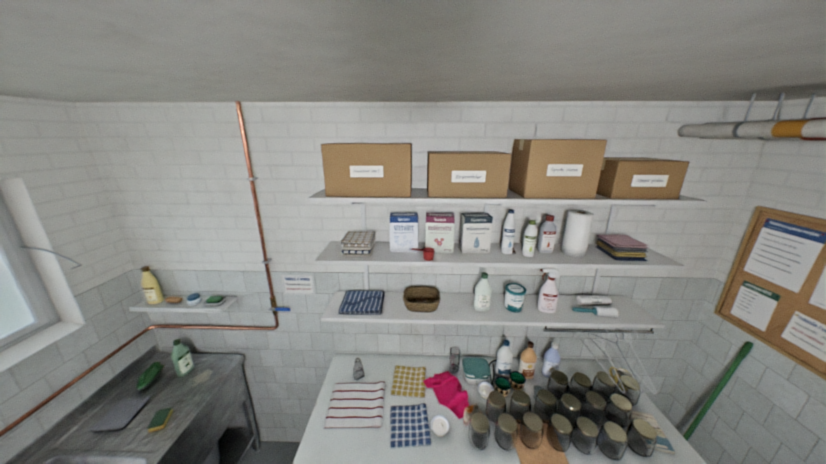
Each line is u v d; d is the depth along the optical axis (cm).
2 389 113.0
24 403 119.4
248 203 150.1
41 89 97.8
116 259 155.9
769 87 91.7
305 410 196.2
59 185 130.8
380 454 122.0
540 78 77.8
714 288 155.0
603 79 79.1
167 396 149.6
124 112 137.3
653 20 38.7
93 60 59.7
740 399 142.1
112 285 153.6
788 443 123.7
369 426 133.1
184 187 148.4
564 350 173.6
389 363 170.7
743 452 140.6
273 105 134.3
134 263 163.8
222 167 144.4
